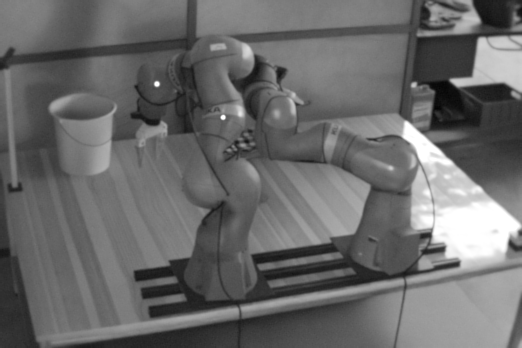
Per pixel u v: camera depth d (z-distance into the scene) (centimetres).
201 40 286.6
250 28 406.1
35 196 349.2
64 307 287.0
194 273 292.8
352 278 305.2
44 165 372.3
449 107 578.3
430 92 540.5
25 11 365.0
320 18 416.2
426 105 543.0
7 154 379.5
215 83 283.3
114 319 283.2
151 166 376.2
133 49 389.1
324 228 339.2
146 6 383.6
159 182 364.3
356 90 442.1
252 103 315.6
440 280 319.3
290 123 301.9
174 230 332.6
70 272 304.8
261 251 323.1
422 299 386.8
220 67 284.4
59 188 355.8
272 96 303.3
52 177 363.5
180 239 327.4
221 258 283.9
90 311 286.1
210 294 287.3
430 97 541.8
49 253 314.3
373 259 308.8
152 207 346.5
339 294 304.4
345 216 347.7
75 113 376.1
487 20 519.2
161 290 294.0
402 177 290.5
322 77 431.8
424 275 313.9
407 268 302.2
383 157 291.8
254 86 321.2
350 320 371.6
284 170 378.9
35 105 386.6
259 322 367.7
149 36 390.7
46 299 290.1
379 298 386.4
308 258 320.5
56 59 378.4
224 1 395.3
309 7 411.5
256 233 333.7
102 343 349.7
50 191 353.3
